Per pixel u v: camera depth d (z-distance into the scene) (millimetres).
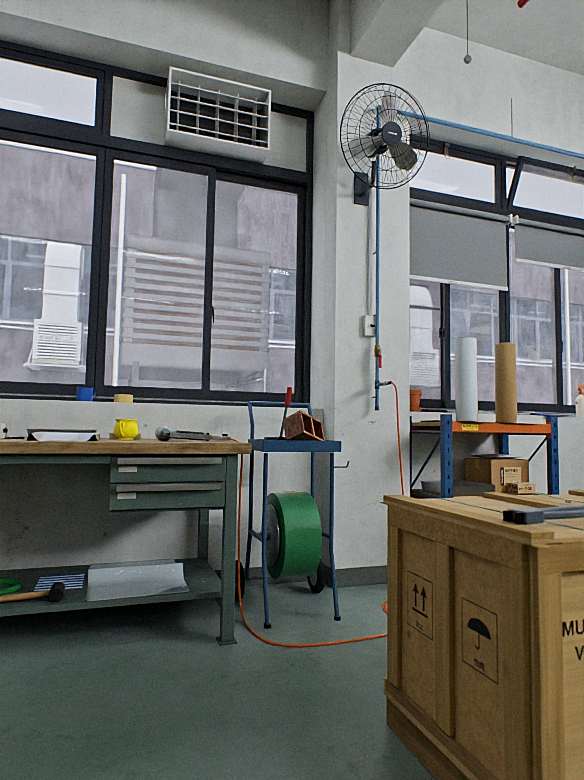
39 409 2618
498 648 1125
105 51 2961
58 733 1477
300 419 2412
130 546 2714
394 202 3189
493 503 1563
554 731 1018
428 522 1367
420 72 3520
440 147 3811
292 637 2189
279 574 2417
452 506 1484
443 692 1277
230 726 1526
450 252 3715
